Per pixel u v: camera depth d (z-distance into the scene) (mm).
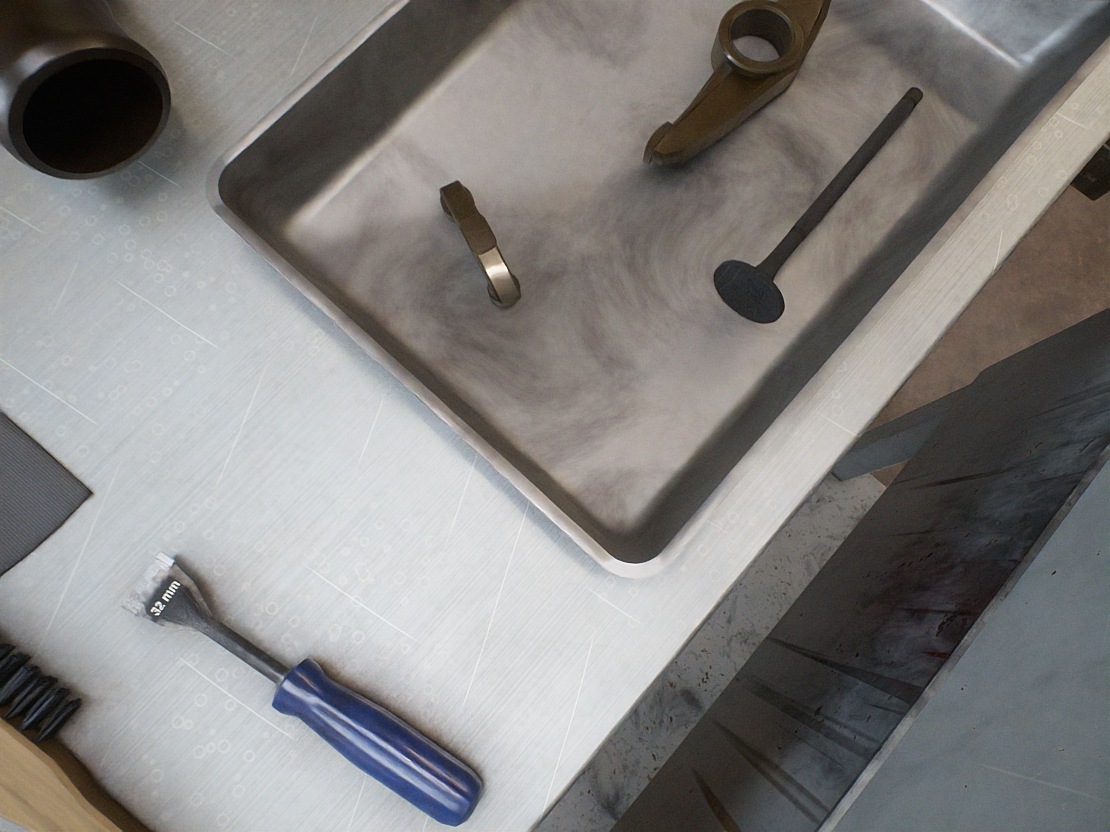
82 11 360
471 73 467
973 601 415
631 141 459
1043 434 502
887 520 644
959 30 479
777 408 378
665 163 433
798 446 425
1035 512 430
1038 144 467
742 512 417
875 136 447
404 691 394
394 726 371
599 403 425
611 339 433
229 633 384
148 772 384
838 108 466
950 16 480
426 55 445
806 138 462
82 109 413
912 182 457
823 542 1119
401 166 453
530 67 468
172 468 416
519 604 404
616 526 409
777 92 460
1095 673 293
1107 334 537
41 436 419
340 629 400
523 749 389
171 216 447
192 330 433
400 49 428
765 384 425
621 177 454
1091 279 1417
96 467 416
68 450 417
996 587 405
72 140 404
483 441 362
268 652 397
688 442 421
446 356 429
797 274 443
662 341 433
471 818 382
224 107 462
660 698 1069
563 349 431
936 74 472
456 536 411
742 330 435
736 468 362
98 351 429
